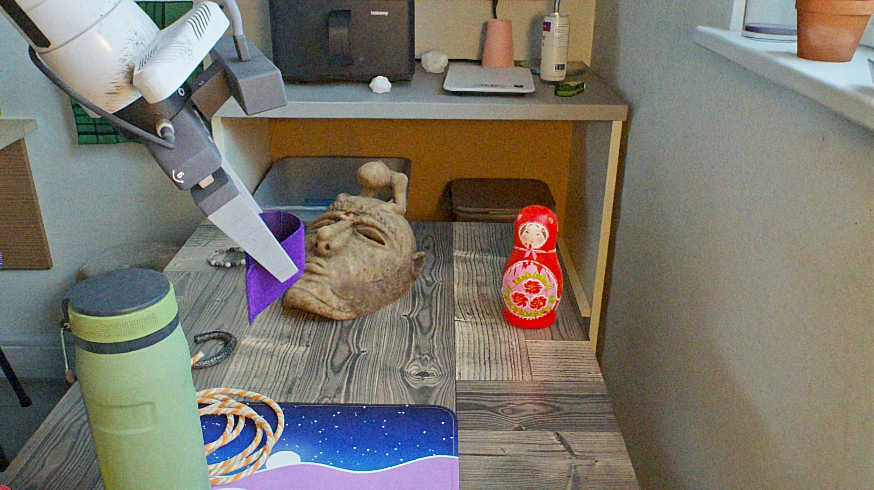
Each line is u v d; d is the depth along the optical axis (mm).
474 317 952
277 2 1314
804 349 703
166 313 490
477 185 1606
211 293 1005
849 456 623
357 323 935
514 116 1300
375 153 1758
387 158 1719
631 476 682
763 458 788
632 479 678
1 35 1664
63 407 767
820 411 672
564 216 1824
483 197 1537
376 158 1719
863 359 605
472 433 738
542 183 1622
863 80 617
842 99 590
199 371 832
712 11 945
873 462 588
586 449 717
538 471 688
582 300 1545
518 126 1731
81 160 1790
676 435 1073
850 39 683
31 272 1919
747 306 834
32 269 1915
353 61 1363
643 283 1252
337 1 1317
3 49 1678
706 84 966
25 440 1795
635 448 1290
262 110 491
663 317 1141
